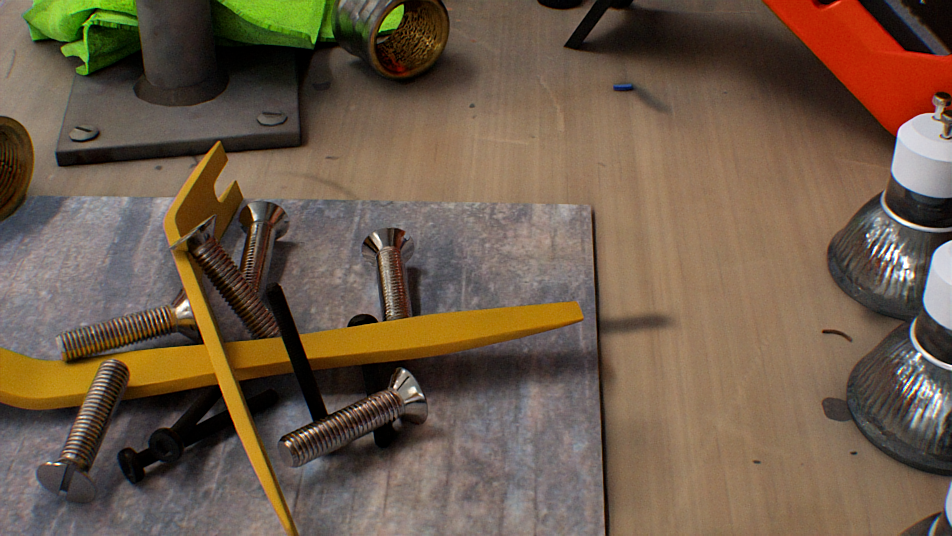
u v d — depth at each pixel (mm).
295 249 384
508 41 497
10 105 462
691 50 491
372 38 453
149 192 414
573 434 320
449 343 327
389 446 317
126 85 460
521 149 433
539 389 334
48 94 468
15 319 357
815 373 341
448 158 429
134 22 456
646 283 373
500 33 503
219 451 316
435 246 384
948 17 420
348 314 359
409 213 398
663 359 346
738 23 511
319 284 370
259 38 460
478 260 379
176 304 343
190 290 326
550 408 328
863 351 348
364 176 420
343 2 466
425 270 375
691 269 379
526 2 526
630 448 319
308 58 487
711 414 329
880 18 413
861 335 353
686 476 311
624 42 496
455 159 428
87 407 306
